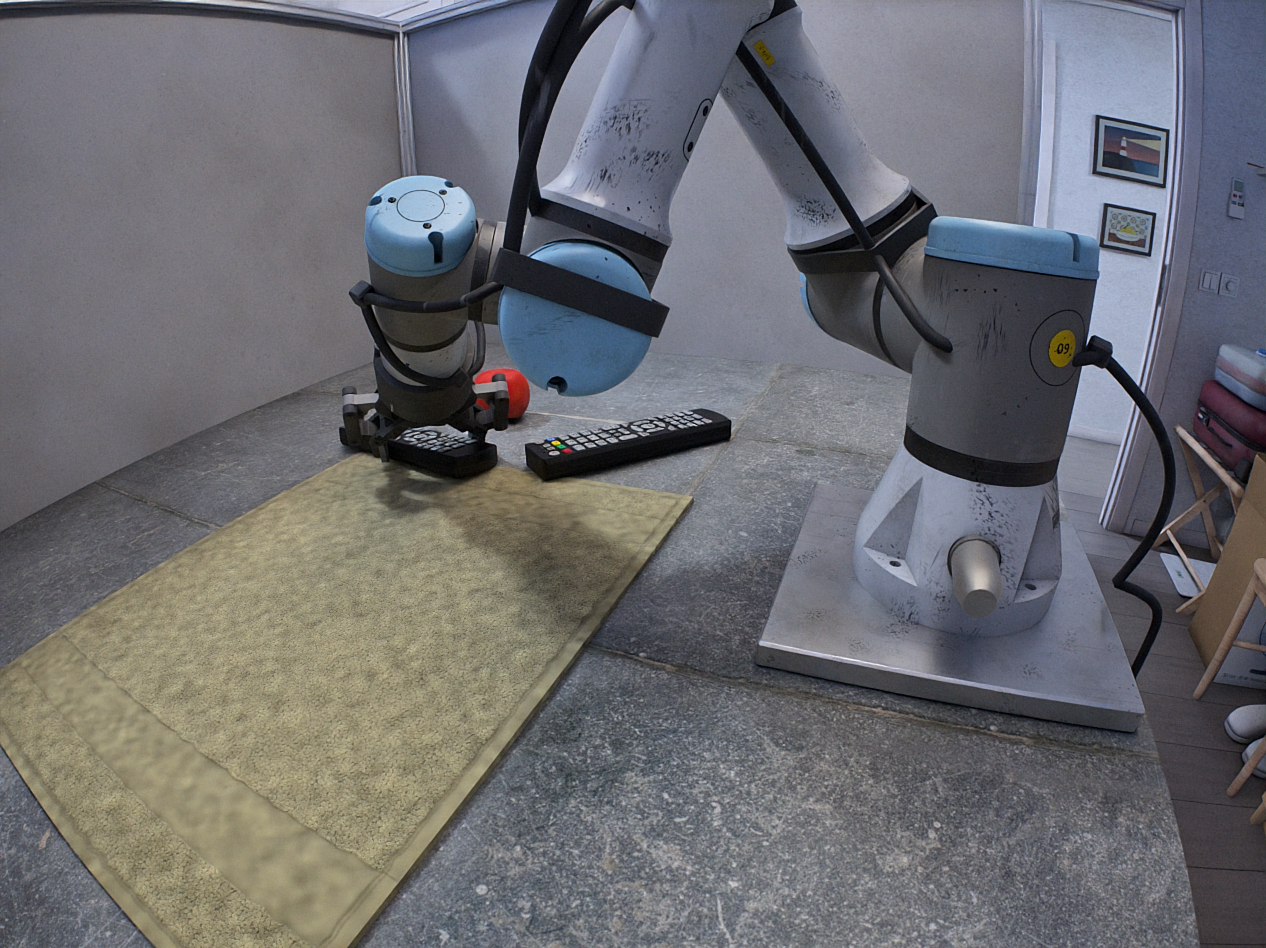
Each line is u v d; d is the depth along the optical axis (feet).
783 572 1.282
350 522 1.495
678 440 1.849
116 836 0.637
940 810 0.735
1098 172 7.867
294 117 2.341
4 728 0.766
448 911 0.633
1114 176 7.766
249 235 2.316
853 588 1.128
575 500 1.576
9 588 1.204
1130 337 8.814
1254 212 4.545
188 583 1.237
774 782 0.807
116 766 0.751
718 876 0.679
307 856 0.669
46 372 1.603
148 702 0.889
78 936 0.492
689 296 2.879
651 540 1.388
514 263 0.699
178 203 1.951
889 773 0.803
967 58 1.935
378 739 0.863
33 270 1.463
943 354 0.904
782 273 2.662
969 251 0.807
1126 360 9.006
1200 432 5.357
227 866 0.635
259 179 2.279
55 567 1.310
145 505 1.655
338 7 5.918
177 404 2.169
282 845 0.678
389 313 1.127
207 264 2.159
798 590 1.130
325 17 2.227
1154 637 1.013
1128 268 8.354
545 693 0.963
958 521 0.950
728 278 2.768
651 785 0.812
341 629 1.104
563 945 0.600
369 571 1.289
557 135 2.742
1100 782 0.728
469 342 1.432
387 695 0.950
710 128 2.478
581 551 1.353
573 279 0.725
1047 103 7.752
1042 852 0.648
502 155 2.891
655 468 1.778
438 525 1.472
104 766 0.745
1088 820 0.675
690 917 0.631
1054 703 0.832
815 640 0.999
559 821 0.759
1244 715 3.628
